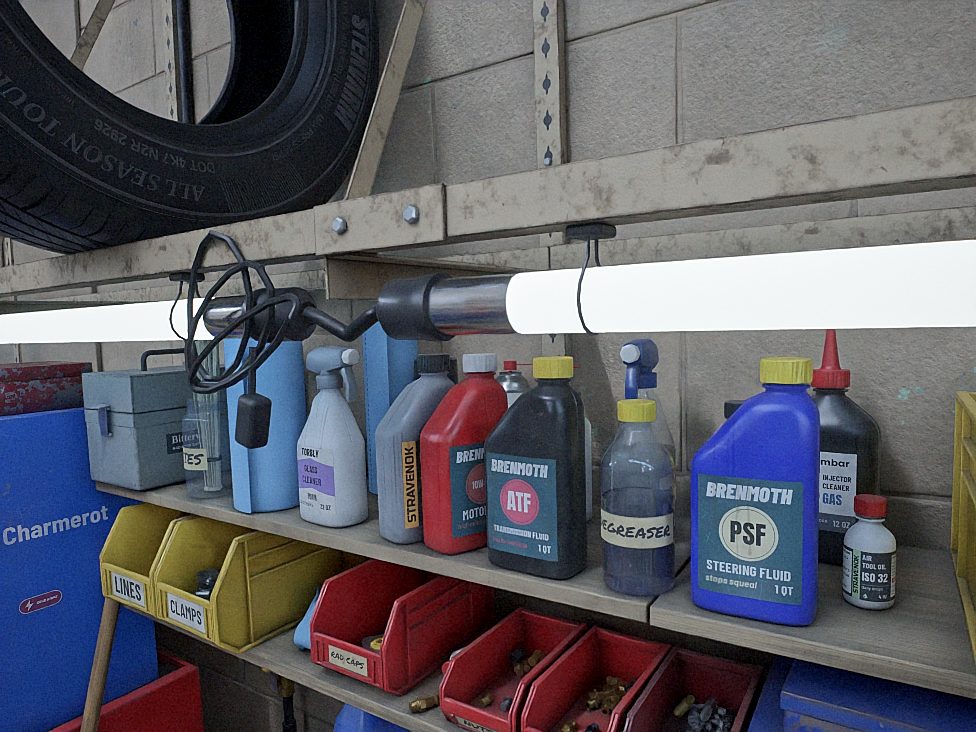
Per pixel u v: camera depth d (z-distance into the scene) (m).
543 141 0.930
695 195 0.394
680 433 0.878
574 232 0.450
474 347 1.053
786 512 0.540
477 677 0.814
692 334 0.857
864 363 0.749
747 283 0.384
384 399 0.994
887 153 0.337
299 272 1.229
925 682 0.481
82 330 0.841
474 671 0.808
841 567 0.674
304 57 0.982
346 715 1.102
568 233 0.452
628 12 0.868
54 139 0.664
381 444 0.793
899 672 0.490
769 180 0.370
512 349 1.013
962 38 0.672
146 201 0.752
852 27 0.727
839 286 0.356
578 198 0.436
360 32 1.034
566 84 0.927
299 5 0.976
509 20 0.969
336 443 0.850
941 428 0.712
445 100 1.045
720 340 0.837
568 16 0.916
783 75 0.771
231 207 0.849
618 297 0.429
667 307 0.412
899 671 0.490
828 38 0.741
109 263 0.782
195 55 1.401
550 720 0.740
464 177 1.037
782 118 0.776
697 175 0.392
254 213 0.882
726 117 0.811
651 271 0.422
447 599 0.920
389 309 0.535
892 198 0.720
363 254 0.578
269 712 1.443
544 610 1.019
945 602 0.582
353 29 1.021
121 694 1.245
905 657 0.493
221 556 1.095
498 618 1.043
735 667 0.743
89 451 1.153
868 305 0.352
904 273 0.340
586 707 0.784
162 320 0.731
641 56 0.864
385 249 0.569
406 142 1.096
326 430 0.856
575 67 0.917
